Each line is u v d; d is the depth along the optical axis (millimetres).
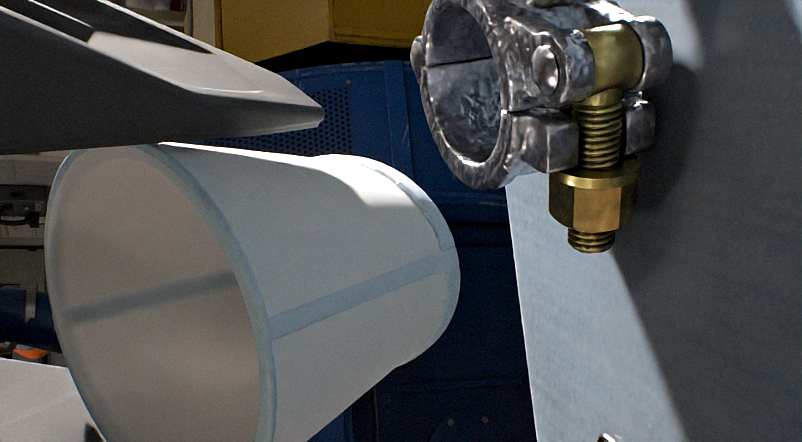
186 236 173
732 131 234
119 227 166
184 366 171
